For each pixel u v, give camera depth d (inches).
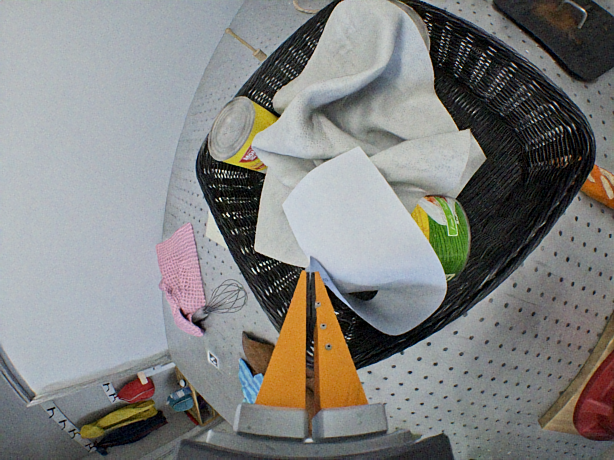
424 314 4.81
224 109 7.73
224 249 13.89
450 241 4.52
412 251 4.07
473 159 5.23
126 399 29.36
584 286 2.76
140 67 10.99
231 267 13.61
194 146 16.42
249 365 13.04
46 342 6.55
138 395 31.98
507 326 5.19
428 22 4.31
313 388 9.59
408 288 5.66
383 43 3.40
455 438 5.13
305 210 5.05
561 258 3.80
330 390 2.05
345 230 4.48
